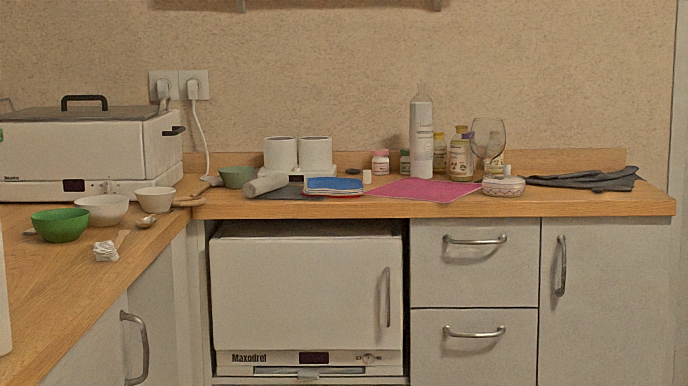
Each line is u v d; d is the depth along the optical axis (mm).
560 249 2044
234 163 2440
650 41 2356
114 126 2007
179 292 2013
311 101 2419
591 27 2355
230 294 2080
